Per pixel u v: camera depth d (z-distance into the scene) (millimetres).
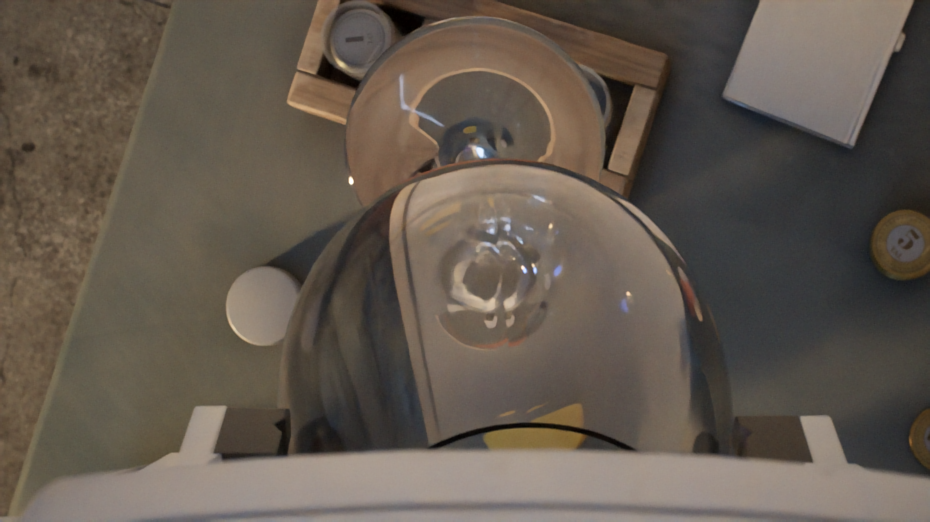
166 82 773
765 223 727
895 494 96
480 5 722
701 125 733
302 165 761
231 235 766
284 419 263
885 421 716
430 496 94
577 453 100
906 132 718
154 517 94
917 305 715
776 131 727
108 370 773
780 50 720
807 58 718
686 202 733
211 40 770
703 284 730
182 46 773
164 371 769
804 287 723
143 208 773
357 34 711
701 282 730
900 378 715
